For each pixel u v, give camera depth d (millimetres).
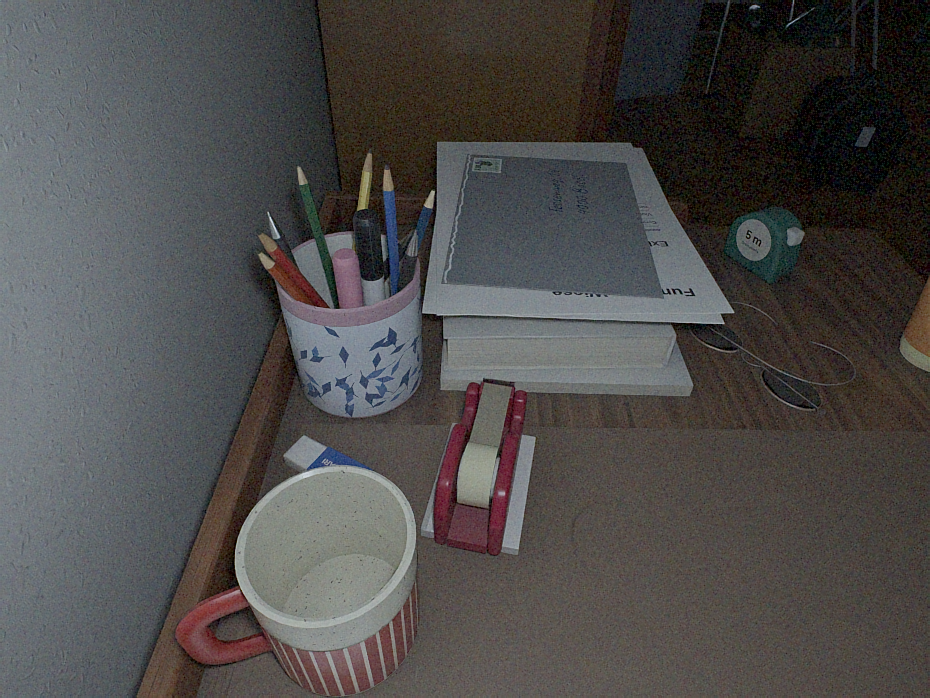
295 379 472
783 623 332
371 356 400
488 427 415
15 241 298
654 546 366
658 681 307
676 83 3231
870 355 509
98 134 365
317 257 442
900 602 342
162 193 445
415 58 730
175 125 464
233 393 592
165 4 446
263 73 669
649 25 2961
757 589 346
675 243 478
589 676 309
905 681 310
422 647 318
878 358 506
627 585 346
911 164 2619
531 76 744
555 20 702
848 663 316
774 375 482
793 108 2726
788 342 520
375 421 441
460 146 615
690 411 455
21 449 304
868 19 4719
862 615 336
